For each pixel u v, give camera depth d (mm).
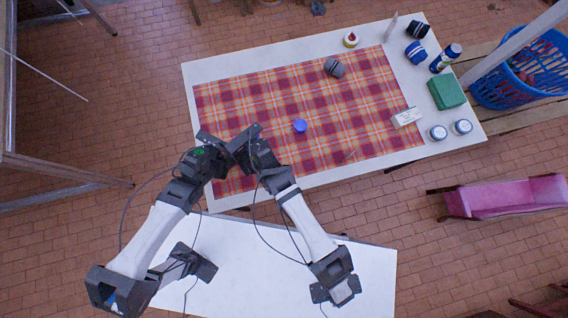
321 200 1561
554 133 1710
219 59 938
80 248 1463
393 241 1504
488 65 952
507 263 1481
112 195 1548
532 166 1645
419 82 927
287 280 807
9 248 1457
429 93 915
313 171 829
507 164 1645
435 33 1915
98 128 1664
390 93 912
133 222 1507
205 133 603
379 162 842
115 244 1473
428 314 1402
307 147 851
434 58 956
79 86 1744
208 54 1831
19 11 1808
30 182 1561
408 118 844
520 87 1016
